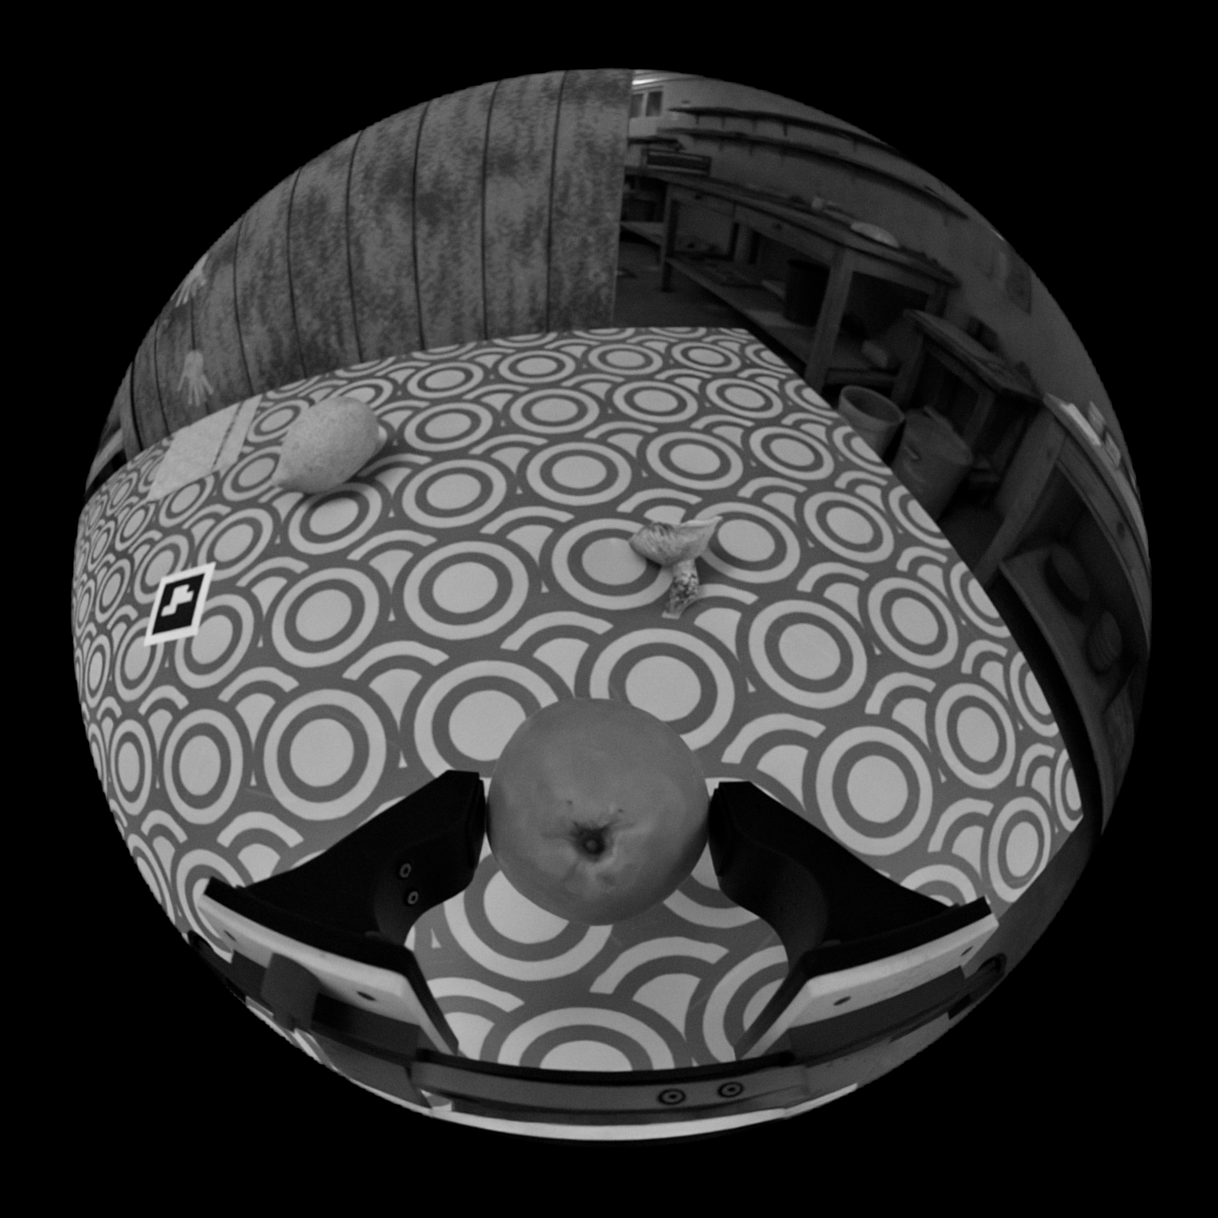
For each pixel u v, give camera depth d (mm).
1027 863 221
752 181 2505
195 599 315
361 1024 53
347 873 84
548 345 570
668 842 109
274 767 249
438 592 334
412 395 490
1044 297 930
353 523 370
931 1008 55
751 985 198
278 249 442
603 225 600
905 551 390
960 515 1704
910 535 404
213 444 440
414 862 98
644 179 3397
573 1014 187
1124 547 682
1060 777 260
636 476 418
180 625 299
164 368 466
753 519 396
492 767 266
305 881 79
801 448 467
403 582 338
